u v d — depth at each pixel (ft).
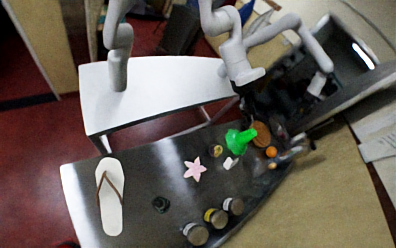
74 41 2.029
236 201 1.462
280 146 2.954
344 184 0.885
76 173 0.978
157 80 2.363
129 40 1.230
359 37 2.583
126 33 1.140
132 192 1.201
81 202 0.884
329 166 1.422
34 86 2.678
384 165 0.624
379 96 2.083
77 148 2.976
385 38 1.873
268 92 11.292
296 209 1.091
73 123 3.172
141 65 2.346
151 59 2.552
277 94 12.457
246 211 1.525
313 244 0.561
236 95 3.525
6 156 1.603
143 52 6.099
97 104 1.611
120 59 1.382
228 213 1.475
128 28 1.138
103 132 1.571
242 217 1.415
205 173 1.721
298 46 4.890
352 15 2.478
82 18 1.722
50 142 2.542
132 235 0.978
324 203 0.877
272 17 5.271
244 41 2.491
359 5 2.143
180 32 5.257
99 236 0.817
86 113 1.473
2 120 1.757
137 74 2.203
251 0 5.656
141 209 1.159
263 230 1.066
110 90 1.808
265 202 1.661
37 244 1.305
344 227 0.505
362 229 0.394
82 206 0.872
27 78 2.569
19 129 2.039
